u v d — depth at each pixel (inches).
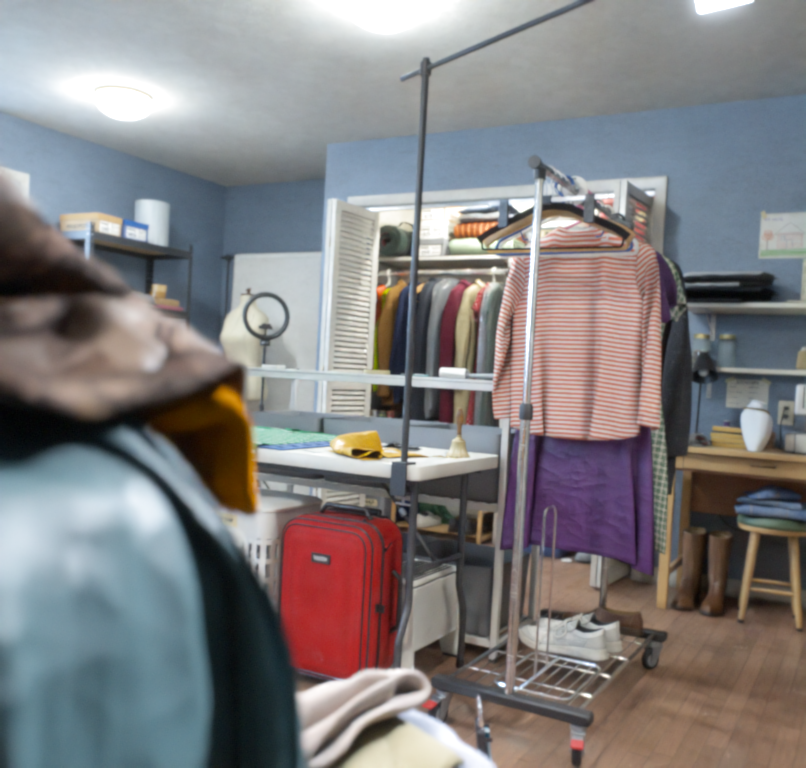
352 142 210.17
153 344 26.05
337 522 103.77
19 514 15.63
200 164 243.27
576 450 110.22
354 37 144.91
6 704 13.05
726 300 152.05
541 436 113.11
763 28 132.38
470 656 121.18
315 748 38.30
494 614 118.55
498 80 161.80
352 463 100.28
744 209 165.19
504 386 110.12
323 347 195.92
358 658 101.22
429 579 112.38
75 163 220.55
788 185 161.34
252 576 24.41
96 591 16.58
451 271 216.34
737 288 151.45
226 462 28.69
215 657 21.61
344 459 100.87
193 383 24.61
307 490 240.98
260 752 21.71
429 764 39.47
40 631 14.73
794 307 147.93
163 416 26.69
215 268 268.96
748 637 138.37
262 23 141.16
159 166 245.84
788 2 123.19
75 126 210.53
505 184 189.96
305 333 244.49
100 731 16.03
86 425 21.92
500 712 101.33
